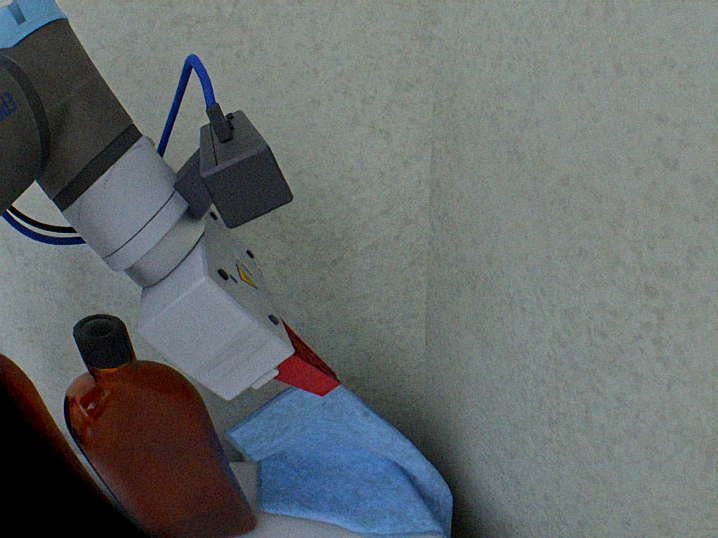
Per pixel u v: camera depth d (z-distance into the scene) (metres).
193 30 0.300
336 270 0.375
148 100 0.292
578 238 0.228
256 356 0.177
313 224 0.361
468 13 0.330
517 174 0.278
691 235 0.165
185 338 0.160
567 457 0.221
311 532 0.223
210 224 0.234
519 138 0.276
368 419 0.273
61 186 0.150
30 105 0.124
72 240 0.188
